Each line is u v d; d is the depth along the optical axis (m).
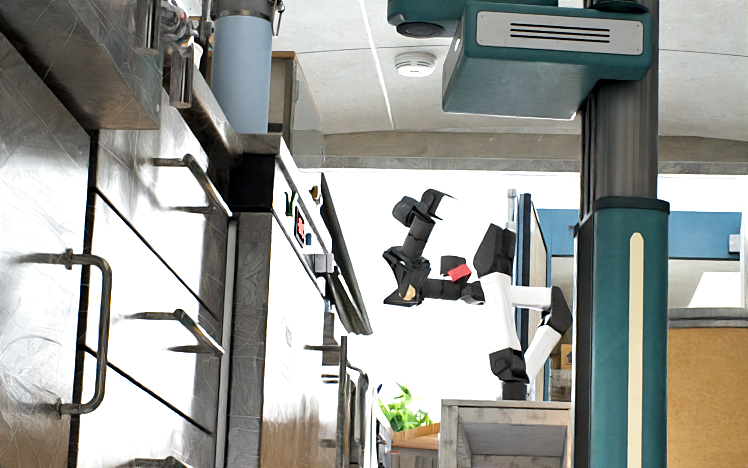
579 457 2.632
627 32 2.553
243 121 2.478
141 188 1.775
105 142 1.625
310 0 5.210
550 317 5.217
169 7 1.470
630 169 2.603
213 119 2.074
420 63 5.681
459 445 4.800
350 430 4.514
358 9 5.297
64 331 1.498
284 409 2.447
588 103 2.719
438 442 5.866
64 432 1.505
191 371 2.050
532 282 8.508
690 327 3.378
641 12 2.565
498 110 2.776
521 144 6.463
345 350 2.803
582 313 2.668
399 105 6.226
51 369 1.461
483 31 2.536
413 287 4.875
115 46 1.406
